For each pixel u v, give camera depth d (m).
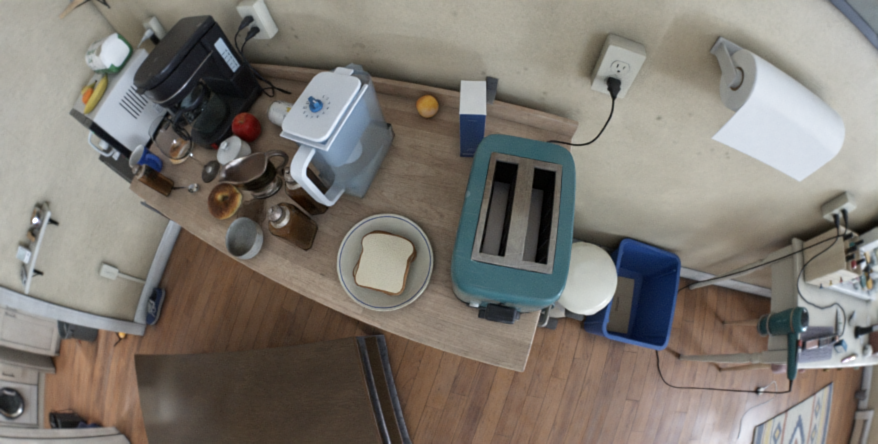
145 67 0.501
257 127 0.725
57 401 0.916
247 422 0.786
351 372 0.874
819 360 0.429
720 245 0.938
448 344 0.528
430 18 0.570
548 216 0.450
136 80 0.485
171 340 1.299
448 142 0.702
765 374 0.986
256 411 0.807
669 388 1.091
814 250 0.543
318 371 0.876
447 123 0.724
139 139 0.771
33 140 0.549
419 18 0.577
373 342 1.167
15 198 0.477
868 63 0.163
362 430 0.791
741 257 0.951
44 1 0.390
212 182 0.704
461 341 0.529
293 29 0.692
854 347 0.382
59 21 0.513
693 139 0.583
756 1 0.264
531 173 0.451
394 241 0.581
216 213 0.636
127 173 0.780
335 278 0.589
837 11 0.163
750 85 0.301
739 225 0.777
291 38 0.726
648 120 0.601
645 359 1.175
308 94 0.494
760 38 0.307
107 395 1.074
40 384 0.929
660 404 1.065
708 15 0.337
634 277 1.344
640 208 0.934
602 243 1.303
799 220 0.595
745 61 0.310
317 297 0.574
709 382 1.058
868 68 0.168
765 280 1.045
